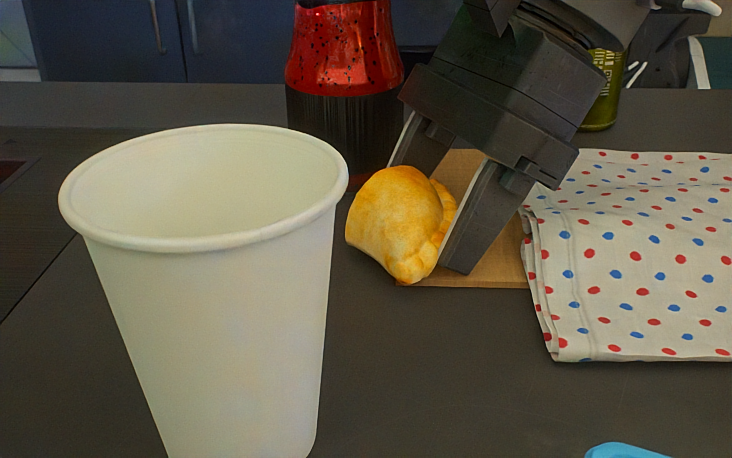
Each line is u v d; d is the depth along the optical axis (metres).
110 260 0.212
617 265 0.374
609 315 0.346
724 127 0.587
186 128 0.270
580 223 0.391
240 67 1.735
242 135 0.273
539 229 0.388
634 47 0.930
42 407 0.308
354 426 0.297
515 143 0.342
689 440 0.290
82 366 0.331
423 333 0.351
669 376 0.323
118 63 1.745
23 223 0.450
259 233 0.202
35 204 0.473
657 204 0.418
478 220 0.366
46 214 0.461
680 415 0.302
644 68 0.948
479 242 0.373
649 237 0.384
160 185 0.271
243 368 0.232
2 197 0.482
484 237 0.373
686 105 0.632
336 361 0.333
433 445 0.288
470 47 0.382
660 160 0.507
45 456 0.284
